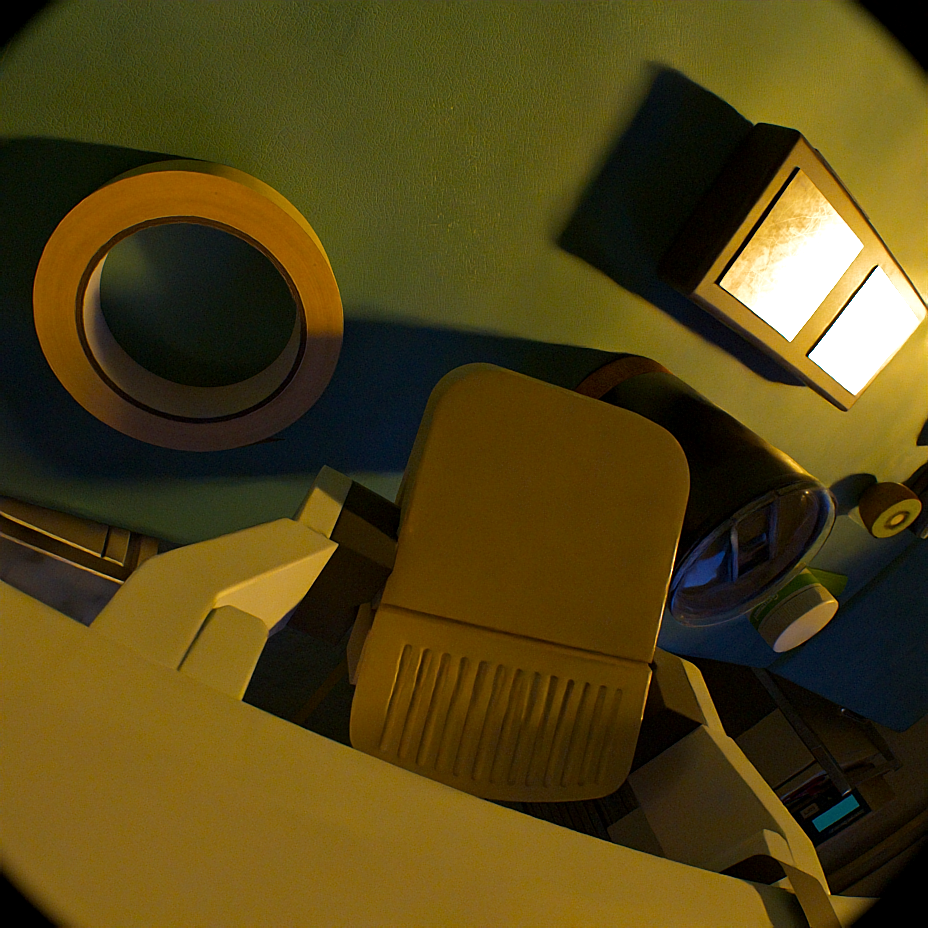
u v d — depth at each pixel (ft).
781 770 2.700
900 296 0.903
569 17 0.592
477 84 0.615
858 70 0.719
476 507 0.253
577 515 0.264
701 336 0.966
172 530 0.884
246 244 0.653
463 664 0.244
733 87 0.696
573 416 0.267
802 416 1.209
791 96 0.724
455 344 0.828
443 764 0.235
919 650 2.446
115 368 0.643
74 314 0.563
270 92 0.560
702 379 1.035
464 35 0.578
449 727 0.239
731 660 2.062
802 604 1.345
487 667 0.246
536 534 0.259
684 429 0.760
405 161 0.649
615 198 0.756
